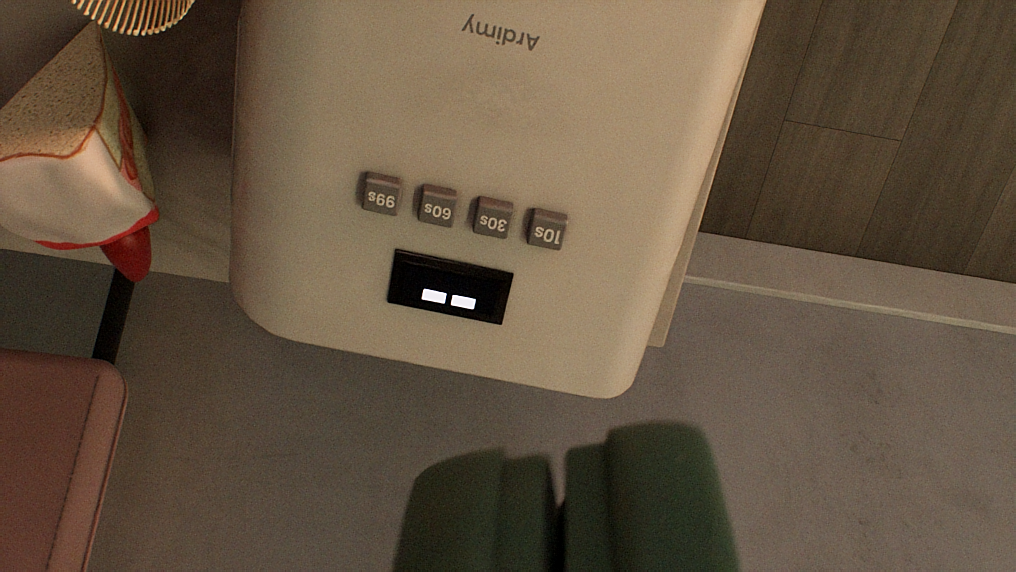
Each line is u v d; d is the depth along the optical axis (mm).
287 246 506
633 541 68
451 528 73
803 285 1594
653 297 530
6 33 565
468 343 539
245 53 472
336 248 505
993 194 1597
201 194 624
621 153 477
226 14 560
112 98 519
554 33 444
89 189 494
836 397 1475
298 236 502
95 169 489
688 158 480
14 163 480
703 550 67
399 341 538
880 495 1377
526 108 464
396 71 453
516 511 75
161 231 638
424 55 449
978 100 1507
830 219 1620
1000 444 1476
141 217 530
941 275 1670
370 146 474
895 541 1334
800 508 1339
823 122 1525
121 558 1128
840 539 1320
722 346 1498
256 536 1174
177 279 1391
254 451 1244
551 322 532
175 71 579
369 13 438
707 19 441
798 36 1449
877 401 1485
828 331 1558
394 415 1315
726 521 71
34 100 512
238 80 488
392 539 1203
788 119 1522
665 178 485
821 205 1606
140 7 557
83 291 1349
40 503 867
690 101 462
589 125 469
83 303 1337
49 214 505
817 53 1464
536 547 71
